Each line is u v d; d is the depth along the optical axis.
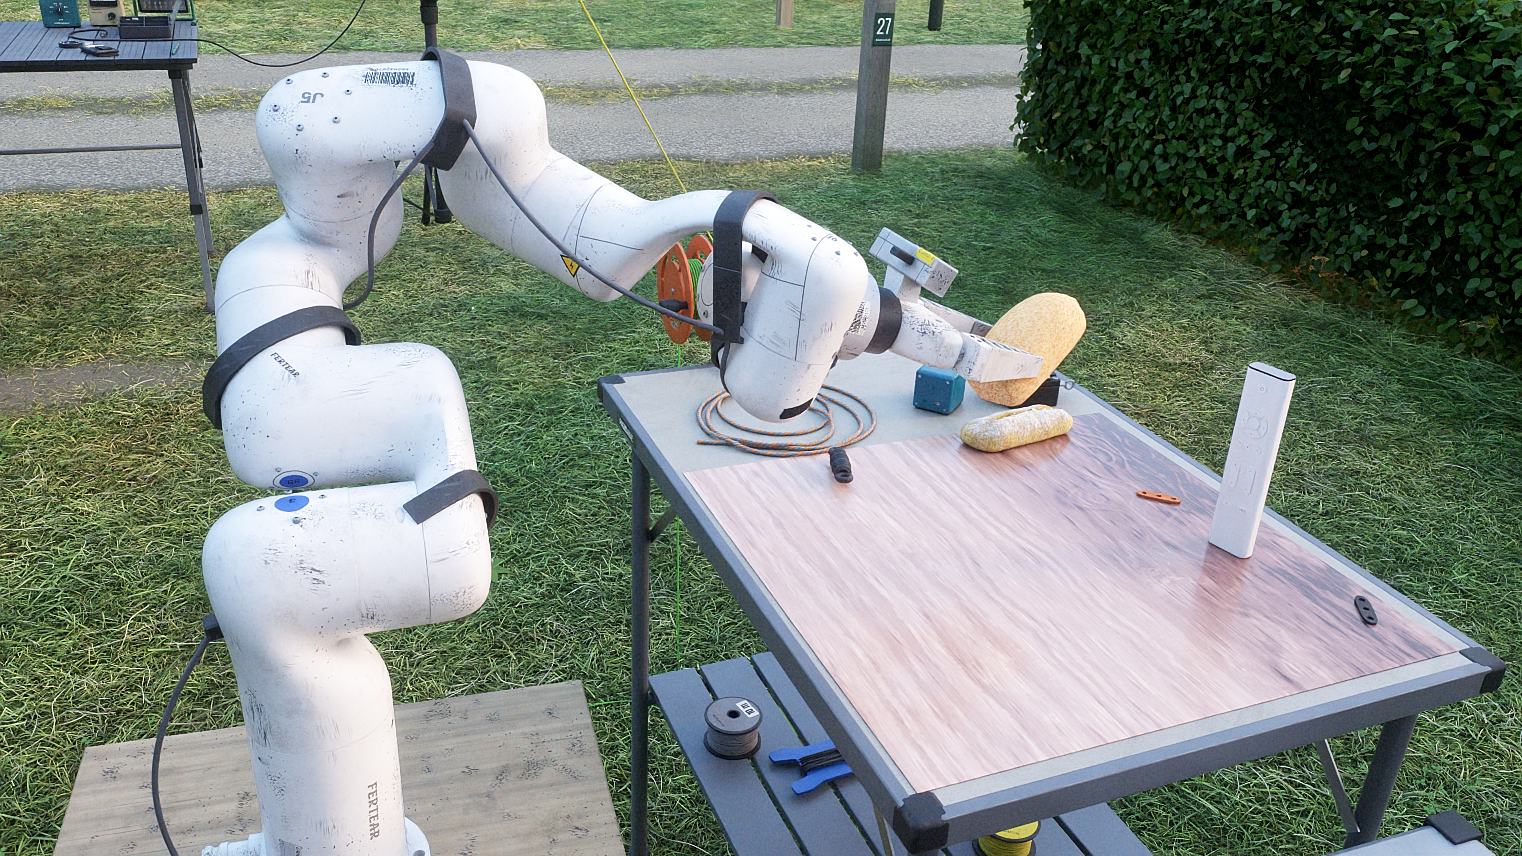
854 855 1.322
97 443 2.748
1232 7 4.181
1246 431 1.065
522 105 0.853
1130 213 4.728
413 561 0.760
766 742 1.482
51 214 4.287
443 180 0.902
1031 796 0.812
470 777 0.999
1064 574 1.063
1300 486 2.812
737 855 1.319
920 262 0.975
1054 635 0.979
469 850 0.928
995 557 1.084
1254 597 1.044
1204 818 1.807
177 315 3.442
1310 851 1.764
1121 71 4.627
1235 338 3.685
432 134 0.834
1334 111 3.817
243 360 0.803
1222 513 1.105
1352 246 3.822
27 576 2.259
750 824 1.357
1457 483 2.880
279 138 0.821
